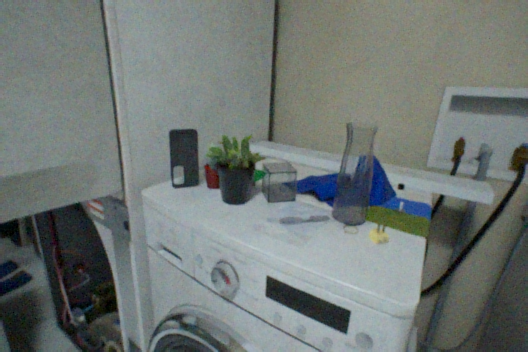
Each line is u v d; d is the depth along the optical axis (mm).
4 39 432
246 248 523
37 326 1504
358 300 427
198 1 820
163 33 743
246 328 577
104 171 657
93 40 588
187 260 646
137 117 727
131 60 684
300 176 915
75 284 1510
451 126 1090
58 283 1436
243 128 1138
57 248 1380
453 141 1098
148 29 705
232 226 582
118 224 813
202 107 919
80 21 553
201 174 884
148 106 748
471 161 1040
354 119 1210
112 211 816
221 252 566
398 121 1114
